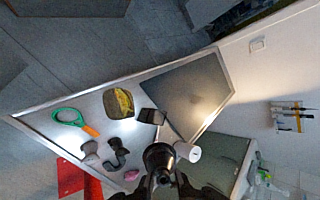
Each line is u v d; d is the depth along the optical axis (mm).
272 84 843
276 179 1265
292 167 1290
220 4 1622
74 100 312
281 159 1308
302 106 790
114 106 329
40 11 816
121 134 386
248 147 1269
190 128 612
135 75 425
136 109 426
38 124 267
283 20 606
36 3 752
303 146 1033
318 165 1072
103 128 353
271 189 1139
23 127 248
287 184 1190
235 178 1025
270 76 816
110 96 326
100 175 335
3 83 711
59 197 868
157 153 165
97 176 330
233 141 1430
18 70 755
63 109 289
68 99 304
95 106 343
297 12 557
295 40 629
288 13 575
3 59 604
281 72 763
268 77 828
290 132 1016
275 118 970
